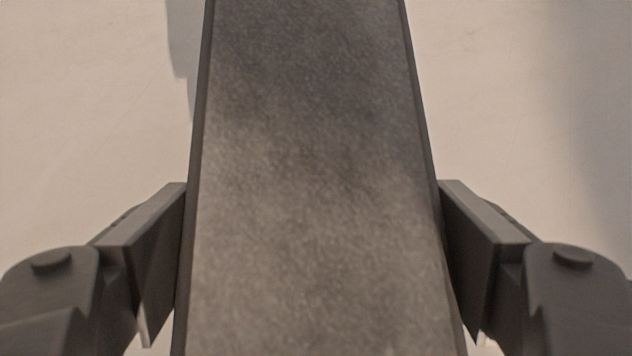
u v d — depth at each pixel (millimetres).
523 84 143
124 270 62
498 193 125
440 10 156
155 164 124
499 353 106
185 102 134
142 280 65
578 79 145
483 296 64
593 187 127
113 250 61
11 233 113
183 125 130
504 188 125
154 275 70
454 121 135
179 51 142
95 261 54
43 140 126
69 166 122
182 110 132
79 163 123
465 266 72
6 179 120
